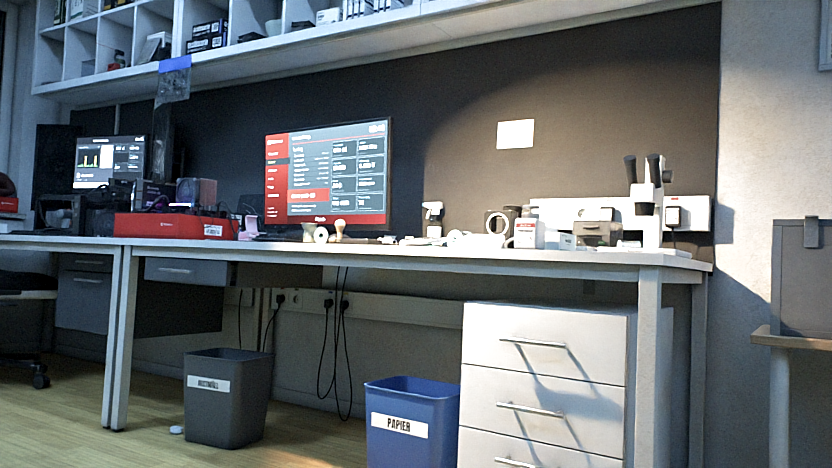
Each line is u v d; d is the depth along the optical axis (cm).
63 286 284.1
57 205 290.8
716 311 198.7
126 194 287.2
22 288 300.0
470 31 245.5
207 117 340.0
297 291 288.6
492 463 154.1
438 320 246.7
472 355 159.0
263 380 229.7
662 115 210.7
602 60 223.1
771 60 195.2
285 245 191.9
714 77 202.9
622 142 217.3
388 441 179.4
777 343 149.0
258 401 228.1
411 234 262.7
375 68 279.0
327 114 292.9
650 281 134.0
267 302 298.7
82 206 263.6
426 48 262.1
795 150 190.1
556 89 231.8
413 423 174.8
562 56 231.4
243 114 324.5
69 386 310.1
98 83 350.8
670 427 183.9
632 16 217.8
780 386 151.6
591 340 142.8
